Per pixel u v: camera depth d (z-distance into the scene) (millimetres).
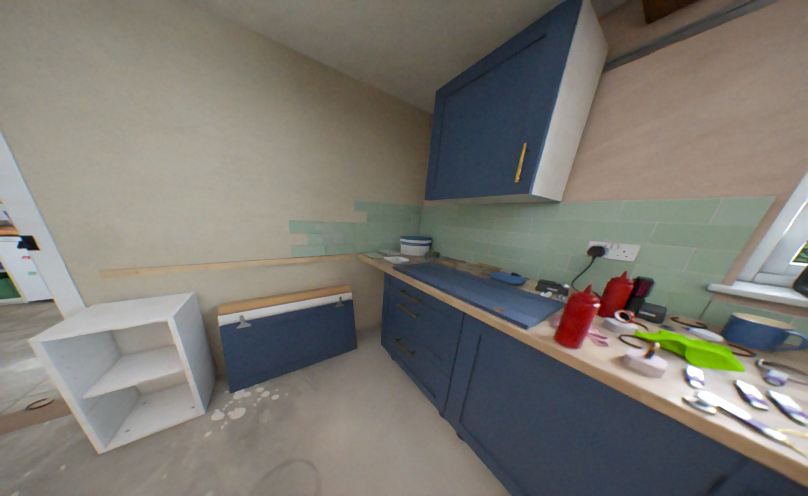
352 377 1191
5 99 627
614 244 762
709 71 580
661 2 588
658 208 676
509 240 1109
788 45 492
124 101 747
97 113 723
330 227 1309
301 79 1013
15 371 1117
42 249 734
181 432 856
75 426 859
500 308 628
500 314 590
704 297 623
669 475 358
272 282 1219
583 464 464
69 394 679
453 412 806
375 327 1739
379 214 1485
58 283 776
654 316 607
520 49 682
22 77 631
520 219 1048
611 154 759
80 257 795
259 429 883
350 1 734
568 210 878
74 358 706
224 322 1034
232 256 1069
